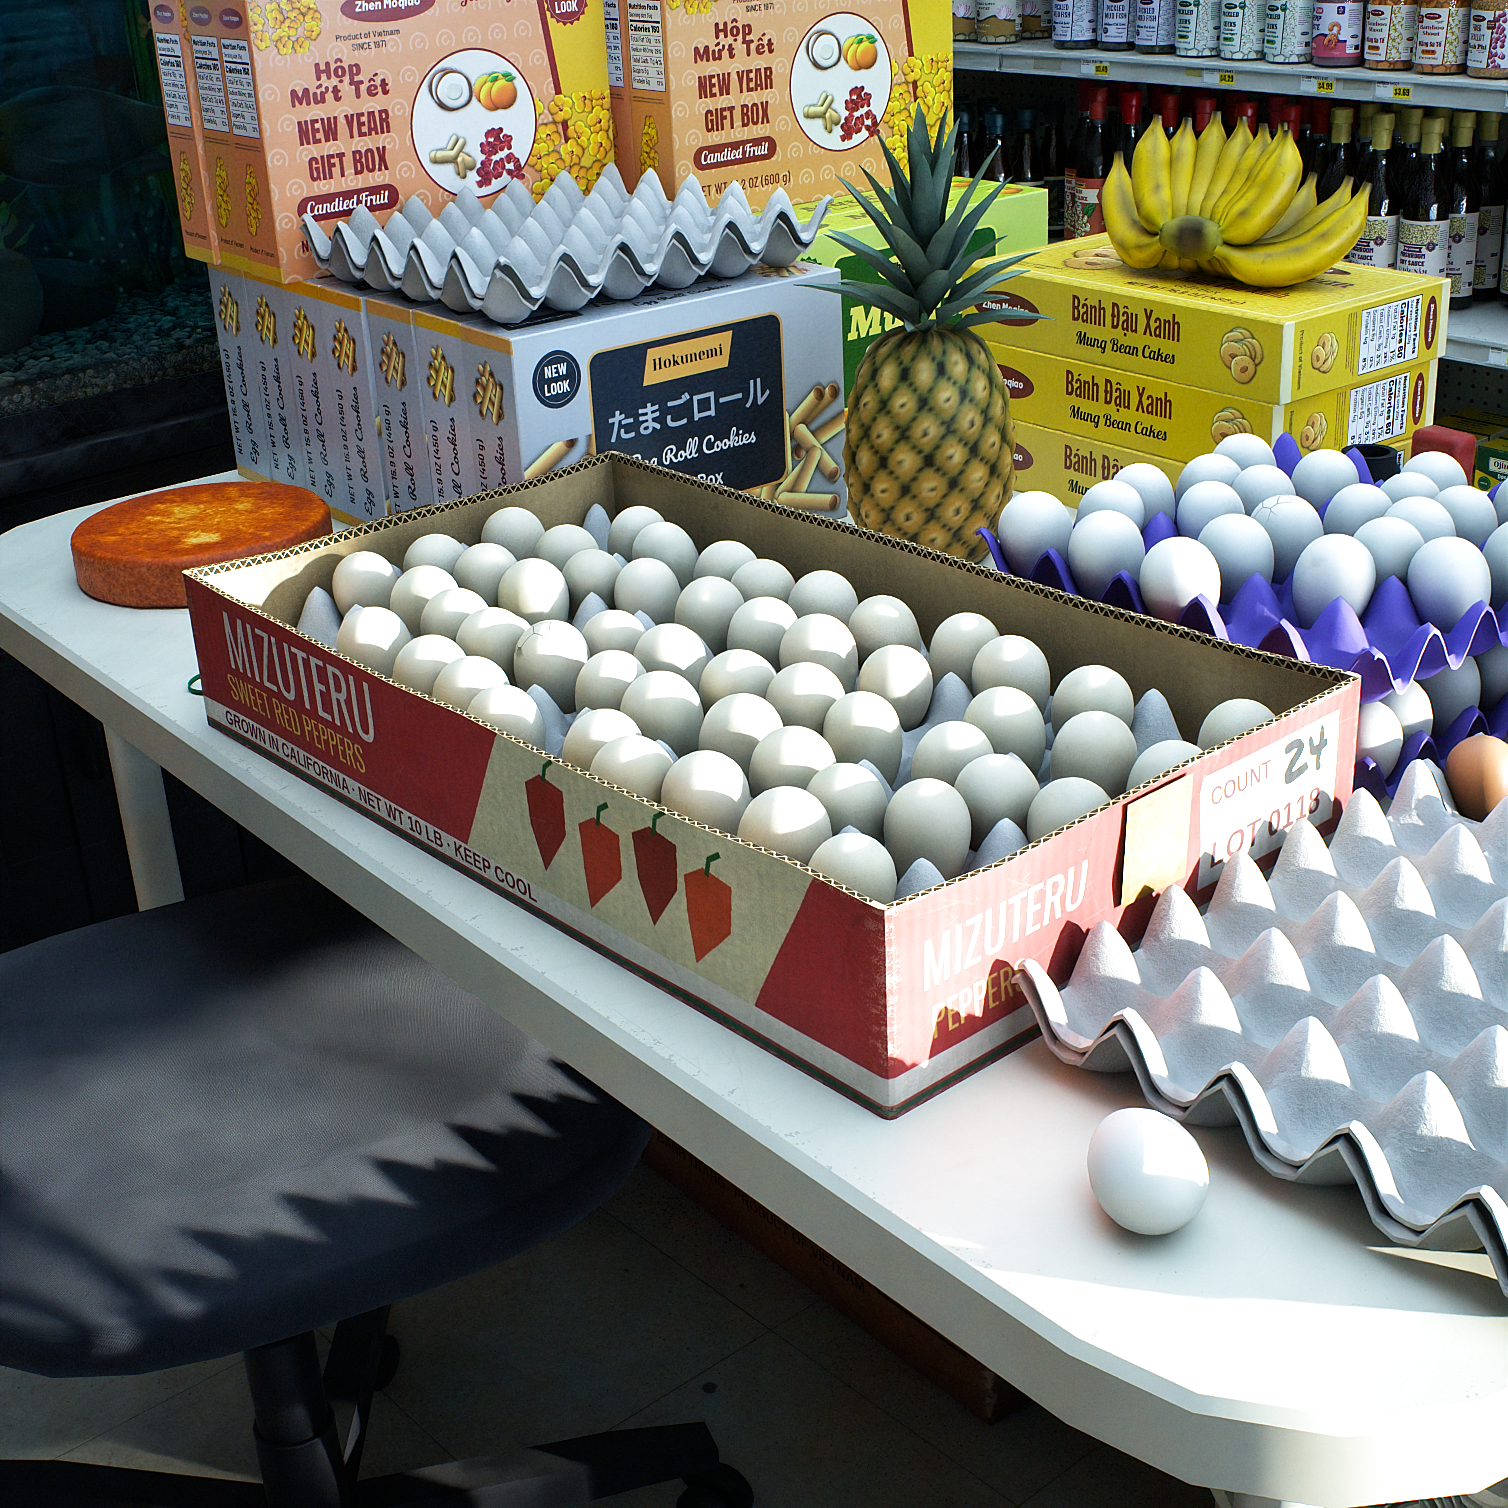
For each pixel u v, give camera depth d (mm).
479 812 1094
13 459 1899
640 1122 1303
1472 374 3419
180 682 1410
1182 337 1521
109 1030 1363
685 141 1757
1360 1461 724
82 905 2069
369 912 1168
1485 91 2820
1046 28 3540
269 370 1748
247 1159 1224
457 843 1124
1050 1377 779
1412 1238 778
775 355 1571
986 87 4027
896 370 1465
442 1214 1206
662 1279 1957
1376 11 2932
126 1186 1205
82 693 1470
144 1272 1157
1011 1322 788
